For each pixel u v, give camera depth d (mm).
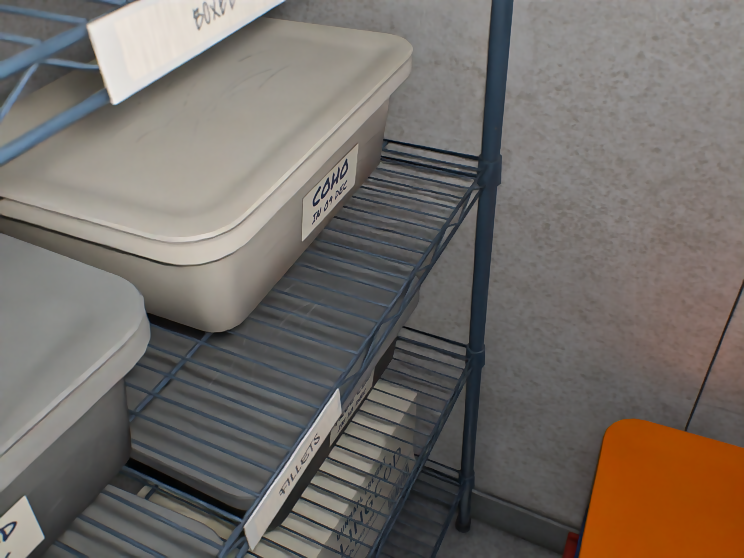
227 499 792
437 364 1282
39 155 667
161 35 314
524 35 839
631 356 1064
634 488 956
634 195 900
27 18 831
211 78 787
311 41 857
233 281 635
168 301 664
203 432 852
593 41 808
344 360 932
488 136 885
